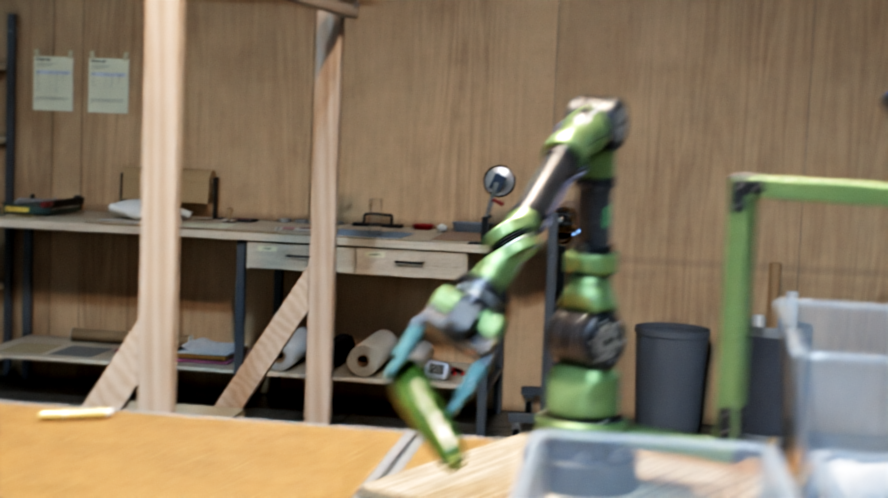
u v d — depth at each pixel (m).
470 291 1.760
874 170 6.843
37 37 7.398
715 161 6.948
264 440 2.366
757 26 6.865
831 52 6.825
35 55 7.406
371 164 7.198
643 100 6.974
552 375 2.084
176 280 3.596
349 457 2.273
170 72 3.530
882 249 6.868
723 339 1.973
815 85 6.849
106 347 7.123
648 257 7.035
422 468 2.143
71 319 7.502
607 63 6.984
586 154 1.927
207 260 7.366
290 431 2.441
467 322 1.732
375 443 2.377
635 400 6.866
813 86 6.851
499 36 7.049
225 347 6.971
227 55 7.259
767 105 6.890
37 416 2.477
